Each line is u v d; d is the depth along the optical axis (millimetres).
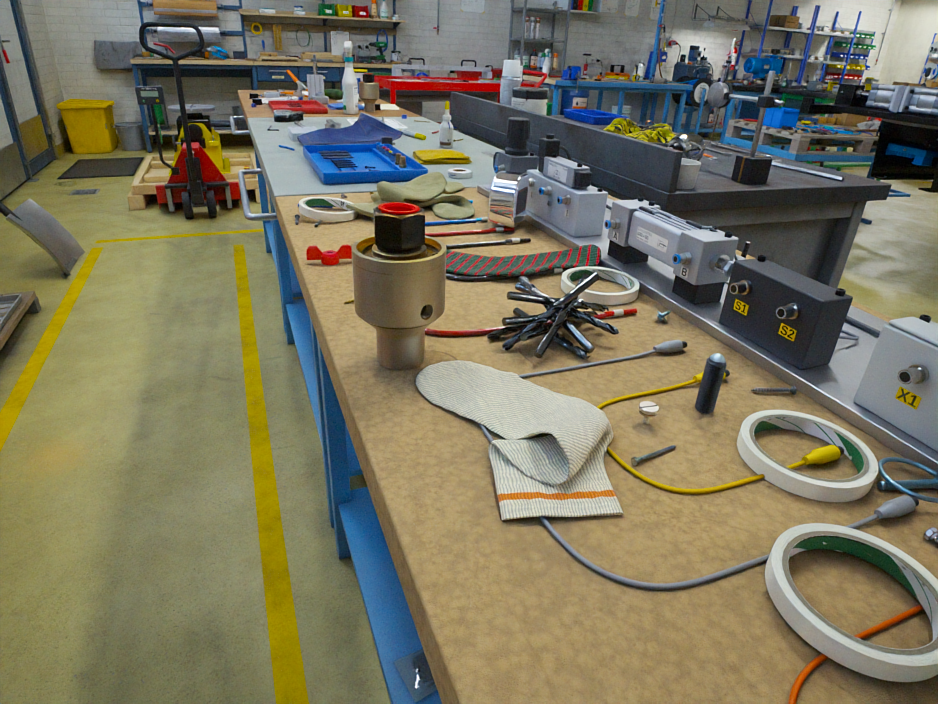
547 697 267
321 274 729
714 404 482
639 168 1221
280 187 1130
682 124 8789
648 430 461
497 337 589
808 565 344
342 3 6634
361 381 508
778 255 1460
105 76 6112
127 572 1362
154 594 1313
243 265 3198
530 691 269
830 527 350
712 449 443
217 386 2103
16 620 1230
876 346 464
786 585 310
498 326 618
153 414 1931
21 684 1108
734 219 1291
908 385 444
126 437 1815
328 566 1412
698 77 6206
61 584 1320
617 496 392
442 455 422
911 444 438
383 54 7039
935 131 2832
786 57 9060
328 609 1305
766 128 4186
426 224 935
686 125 6777
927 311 3069
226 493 1618
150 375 2147
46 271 3005
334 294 674
